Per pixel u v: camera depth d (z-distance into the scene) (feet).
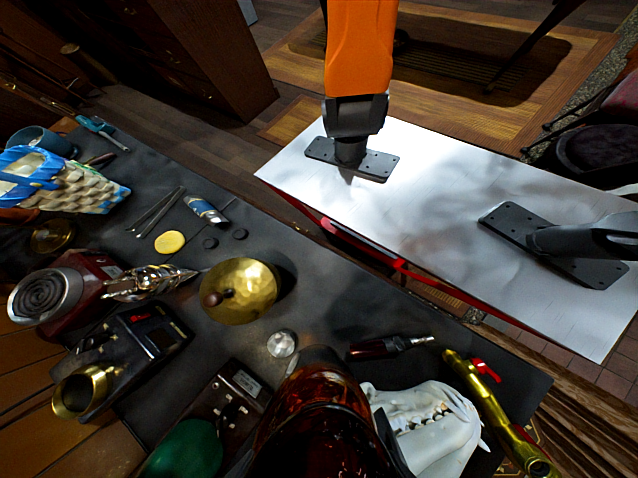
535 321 0.664
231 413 0.648
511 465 1.366
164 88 6.149
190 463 0.557
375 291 0.837
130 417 0.813
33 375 0.791
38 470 0.606
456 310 3.211
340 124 0.561
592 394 1.642
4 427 0.650
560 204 0.770
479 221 0.784
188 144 5.240
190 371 0.837
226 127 5.248
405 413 0.450
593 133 2.398
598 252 0.530
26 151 0.959
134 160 1.281
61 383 0.654
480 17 5.236
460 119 4.333
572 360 2.840
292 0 6.726
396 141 0.961
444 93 4.613
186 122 5.520
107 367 0.683
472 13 5.325
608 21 4.647
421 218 0.826
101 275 0.866
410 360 0.745
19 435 0.645
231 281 0.647
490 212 0.766
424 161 0.907
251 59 4.065
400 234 0.817
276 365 0.800
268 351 0.820
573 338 0.637
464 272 0.740
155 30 3.105
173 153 5.210
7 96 2.279
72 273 0.850
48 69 5.741
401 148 0.945
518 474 1.348
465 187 0.842
